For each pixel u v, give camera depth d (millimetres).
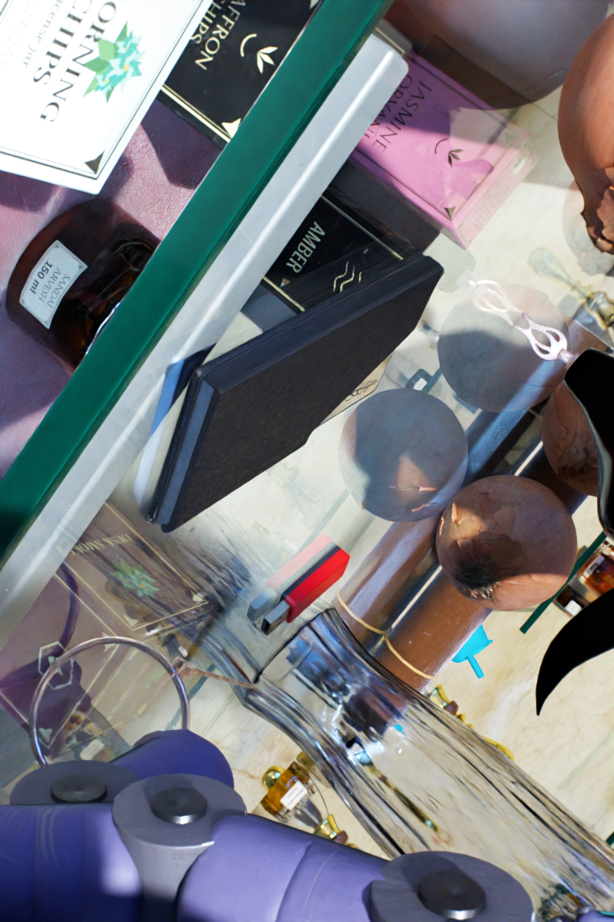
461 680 1721
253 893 82
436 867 83
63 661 328
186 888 84
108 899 85
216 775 113
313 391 313
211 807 90
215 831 86
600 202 313
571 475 618
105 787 103
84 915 85
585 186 314
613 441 438
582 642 463
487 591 597
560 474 626
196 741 115
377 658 765
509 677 1694
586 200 318
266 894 82
